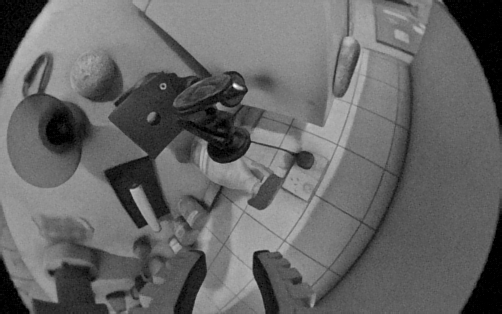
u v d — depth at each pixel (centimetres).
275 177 20.6
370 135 24.6
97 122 12.9
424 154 11.5
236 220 39.4
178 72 20.3
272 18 7.5
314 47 8.7
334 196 27.6
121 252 24.4
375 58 23.2
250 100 30.0
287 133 36.6
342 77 12.4
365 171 24.5
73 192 11.8
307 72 12.7
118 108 9.5
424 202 9.1
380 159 22.6
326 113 19.1
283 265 6.2
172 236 41.0
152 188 27.6
